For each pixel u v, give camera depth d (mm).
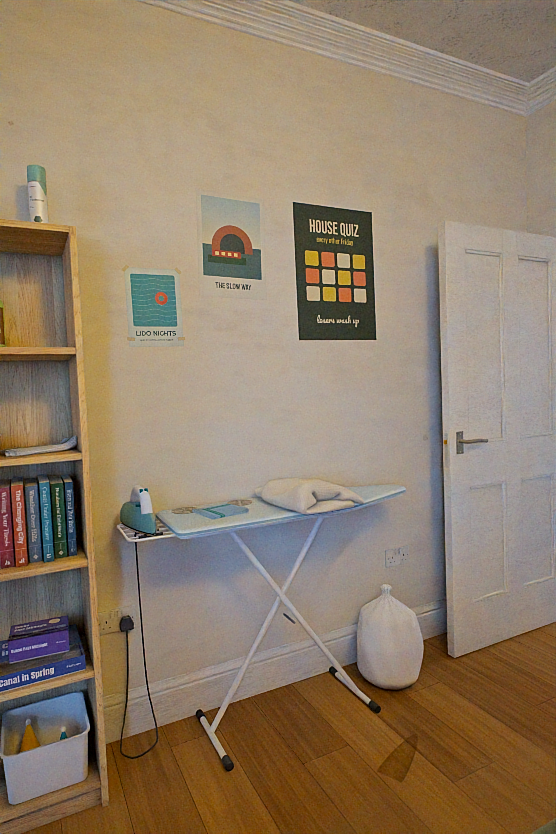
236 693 2144
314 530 2099
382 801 1599
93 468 1883
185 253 2015
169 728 1987
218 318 2083
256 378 2165
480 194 2716
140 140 1926
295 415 2254
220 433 2100
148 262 1952
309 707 2084
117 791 1681
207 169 2045
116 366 1909
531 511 2636
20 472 1751
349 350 2372
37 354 1515
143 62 1923
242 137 2108
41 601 1791
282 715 2040
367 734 1909
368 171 2392
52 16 1782
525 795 1601
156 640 2005
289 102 2200
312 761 1782
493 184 2757
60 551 1610
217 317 2081
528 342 2591
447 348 2334
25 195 1760
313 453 2300
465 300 2375
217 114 2058
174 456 2017
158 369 1980
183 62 1991
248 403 2152
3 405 1722
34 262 1752
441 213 2599
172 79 1973
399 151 2469
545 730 1894
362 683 2238
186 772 1753
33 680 1535
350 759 1785
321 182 2281
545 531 2689
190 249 2023
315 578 2323
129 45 1899
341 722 1983
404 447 2533
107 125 1872
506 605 2552
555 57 2504
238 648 2162
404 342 2515
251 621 2186
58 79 1796
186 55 1995
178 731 1968
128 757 1831
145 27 1923
